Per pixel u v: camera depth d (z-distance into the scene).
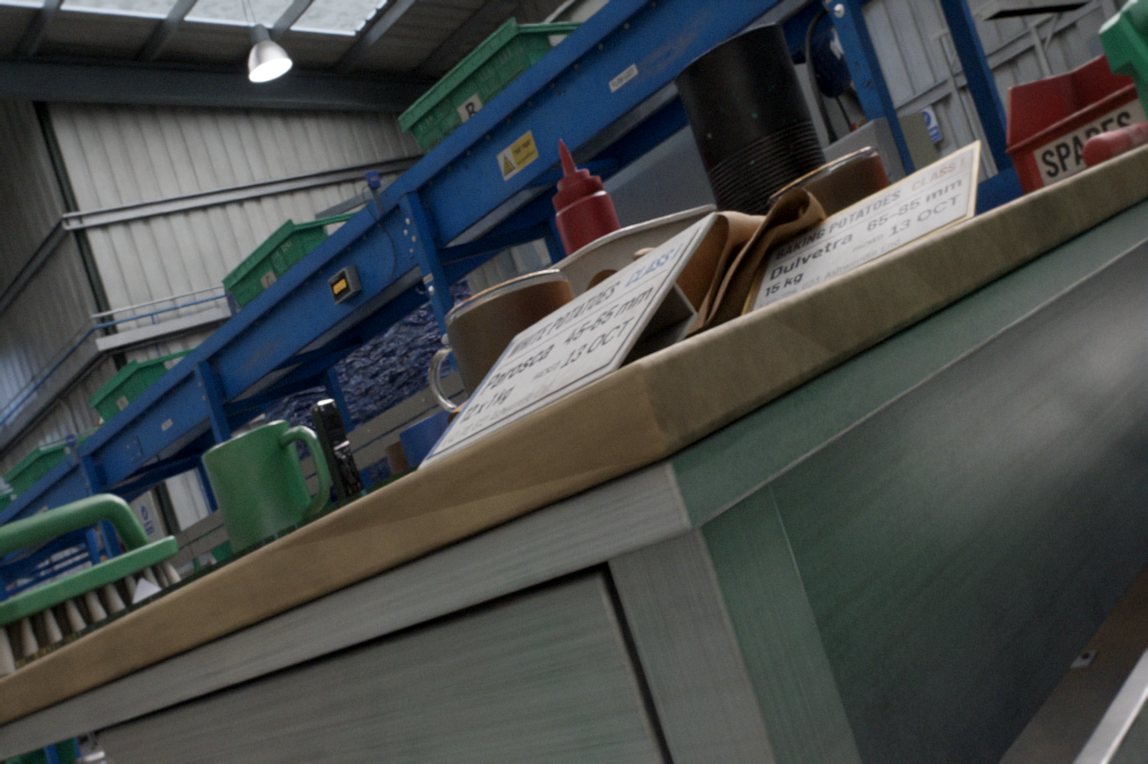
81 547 7.920
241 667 0.464
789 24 3.158
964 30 2.875
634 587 0.328
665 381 0.288
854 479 0.441
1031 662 0.501
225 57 14.010
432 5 14.529
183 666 0.500
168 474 5.859
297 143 14.579
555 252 3.974
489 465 0.328
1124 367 0.661
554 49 3.140
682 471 0.292
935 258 0.406
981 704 0.464
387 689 0.426
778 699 0.313
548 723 0.367
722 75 0.939
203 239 13.328
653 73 2.934
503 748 0.386
